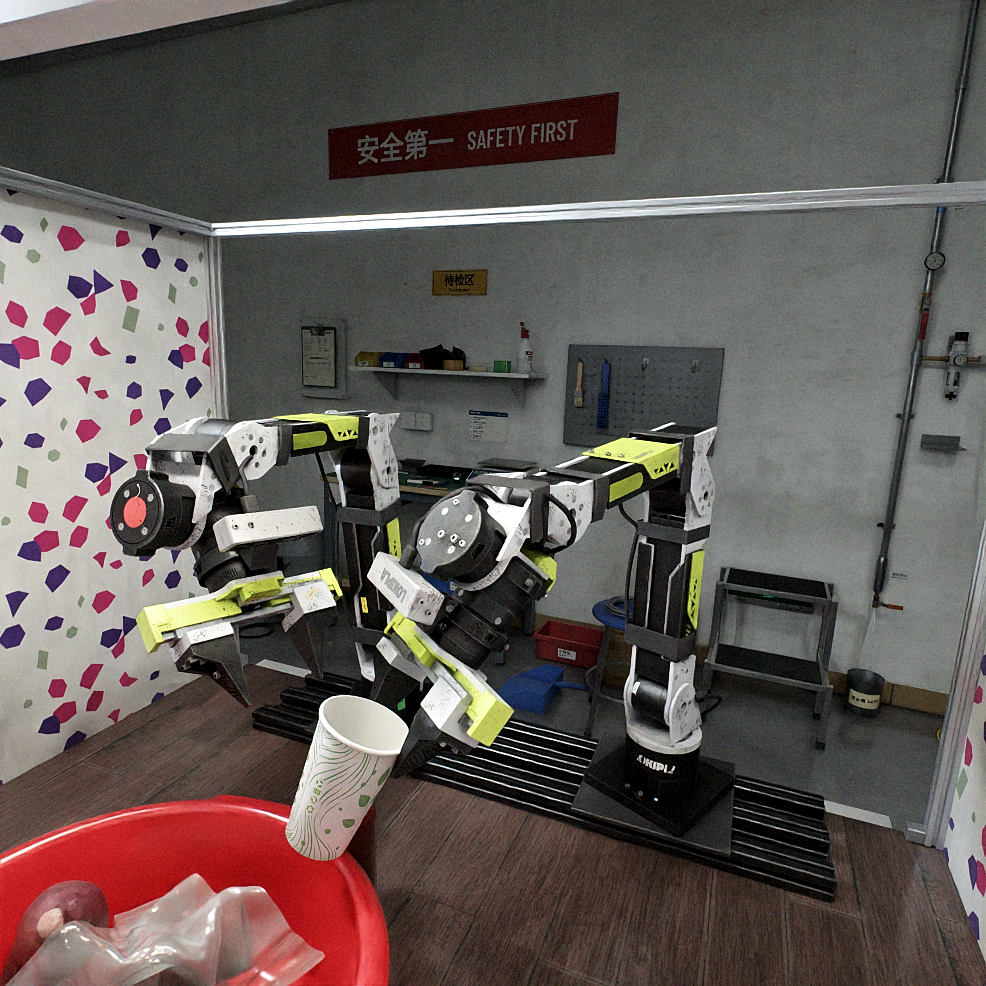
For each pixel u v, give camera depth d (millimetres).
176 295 1025
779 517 2759
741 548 2844
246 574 583
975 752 736
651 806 785
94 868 600
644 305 2832
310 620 610
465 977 613
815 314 2576
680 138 2661
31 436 842
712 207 771
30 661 873
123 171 3909
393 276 3300
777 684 2850
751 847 756
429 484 2968
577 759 944
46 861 576
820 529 2703
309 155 3375
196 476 576
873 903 717
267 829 618
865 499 2617
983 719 725
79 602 929
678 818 765
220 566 582
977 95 2262
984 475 2444
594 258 2883
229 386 3865
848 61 2393
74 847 590
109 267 916
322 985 572
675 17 2593
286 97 3370
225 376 1112
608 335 2916
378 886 715
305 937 595
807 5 2413
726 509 2841
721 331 2725
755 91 2527
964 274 2363
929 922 695
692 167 2662
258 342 3721
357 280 3388
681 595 740
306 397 3651
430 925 668
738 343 2707
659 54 2639
